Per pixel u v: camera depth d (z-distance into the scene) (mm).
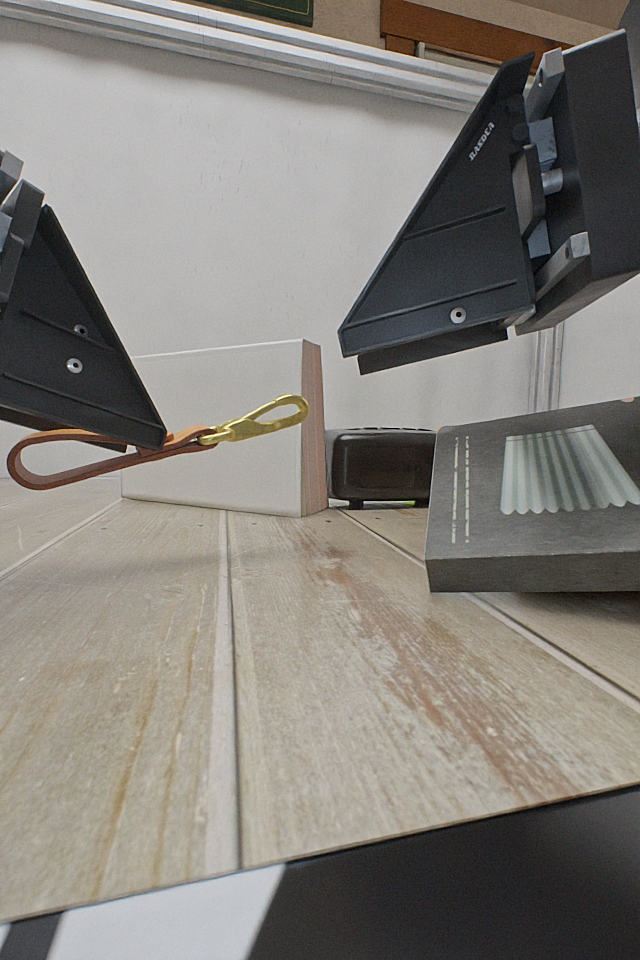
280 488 373
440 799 83
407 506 438
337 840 74
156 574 215
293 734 101
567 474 196
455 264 159
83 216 678
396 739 99
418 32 1310
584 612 174
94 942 60
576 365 815
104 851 72
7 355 159
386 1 1279
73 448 707
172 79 685
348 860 72
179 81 688
